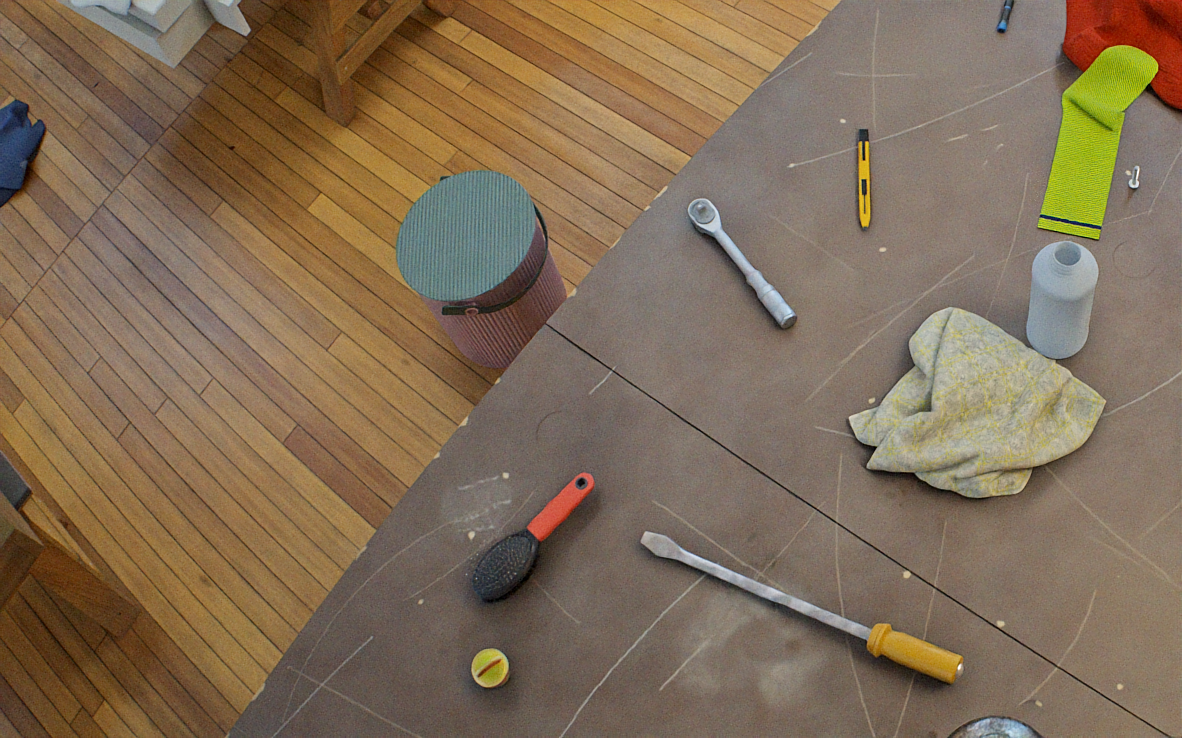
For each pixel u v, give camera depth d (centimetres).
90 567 245.0
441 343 289.6
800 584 178.1
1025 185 204.3
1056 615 176.8
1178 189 204.4
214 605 262.2
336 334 290.4
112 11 241.4
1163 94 210.4
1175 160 206.7
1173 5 211.2
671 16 328.6
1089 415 186.7
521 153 311.0
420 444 279.3
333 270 297.5
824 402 189.0
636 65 322.0
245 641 259.1
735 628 175.4
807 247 199.3
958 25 217.3
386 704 169.3
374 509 272.8
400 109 317.3
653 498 182.7
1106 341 193.5
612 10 329.7
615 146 311.7
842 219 201.4
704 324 193.9
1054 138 208.0
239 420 280.9
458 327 269.7
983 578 178.8
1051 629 176.0
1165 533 181.6
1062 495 183.7
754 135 207.7
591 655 173.3
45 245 301.6
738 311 194.8
